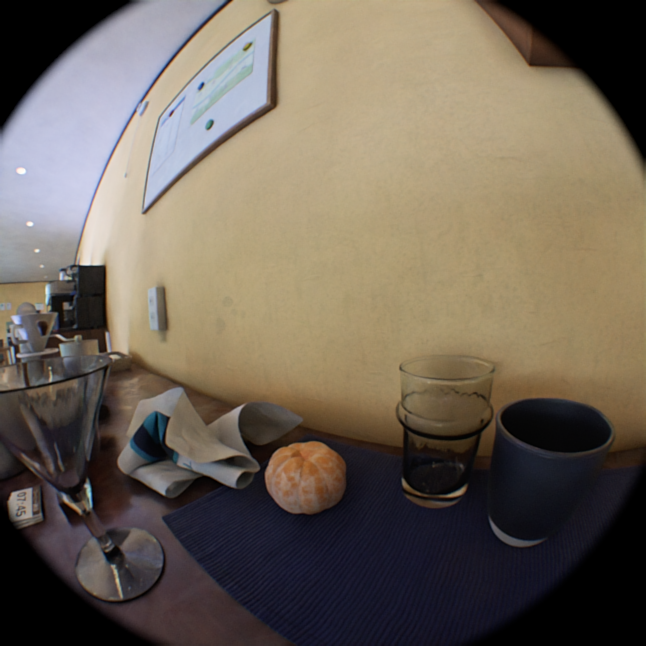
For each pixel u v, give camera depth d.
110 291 1.078
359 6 0.220
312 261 0.328
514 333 0.199
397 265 0.266
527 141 0.160
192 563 0.104
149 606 0.058
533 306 0.186
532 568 0.060
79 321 1.018
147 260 0.680
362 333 0.296
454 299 0.234
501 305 0.206
